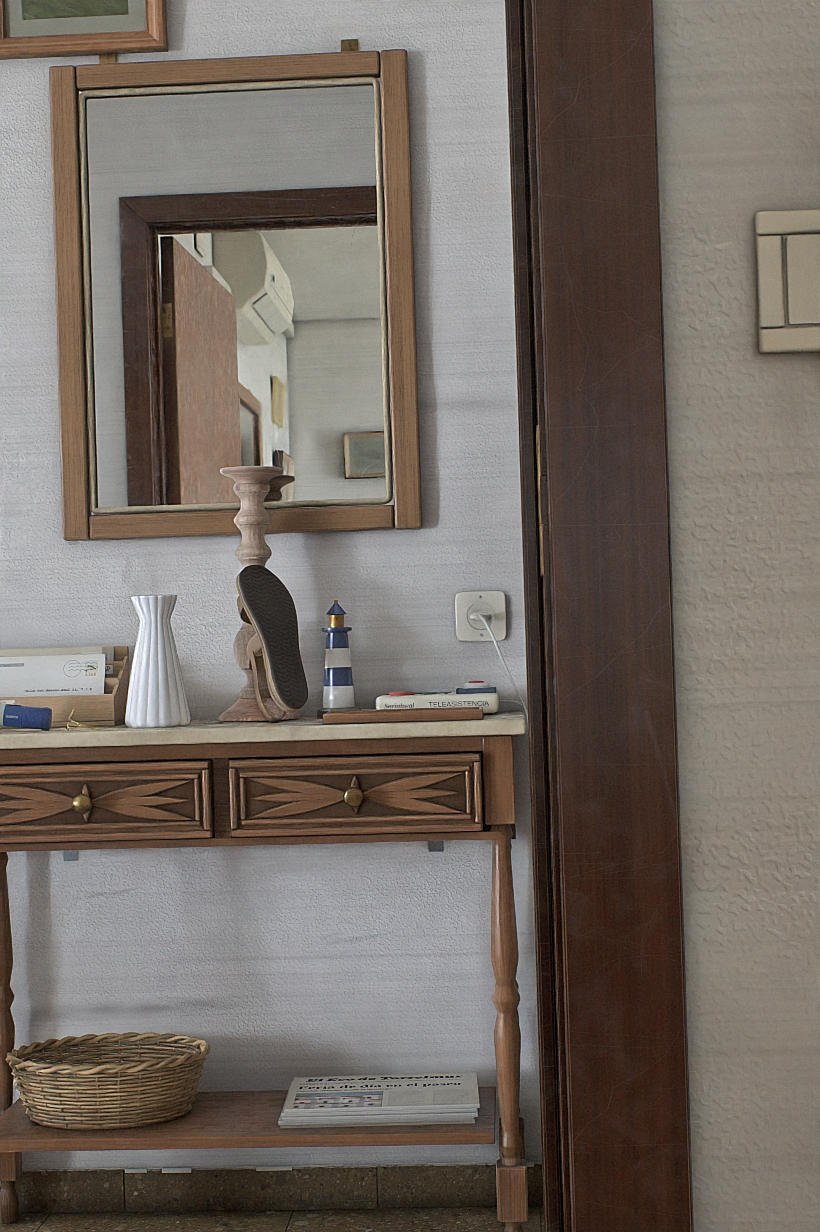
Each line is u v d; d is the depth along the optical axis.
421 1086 2.836
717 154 1.069
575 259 1.060
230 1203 2.986
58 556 3.022
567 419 1.059
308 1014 2.991
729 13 1.070
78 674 2.913
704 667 1.066
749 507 1.066
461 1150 2.974
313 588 2.998
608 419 1.058
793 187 1.067
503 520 2.982
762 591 1.065
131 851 3.010
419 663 2.987
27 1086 2.774
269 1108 2.849
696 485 1.068
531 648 1.110
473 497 2.986
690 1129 1.053
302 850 2.994
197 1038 2.895
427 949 2.981
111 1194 2.997
